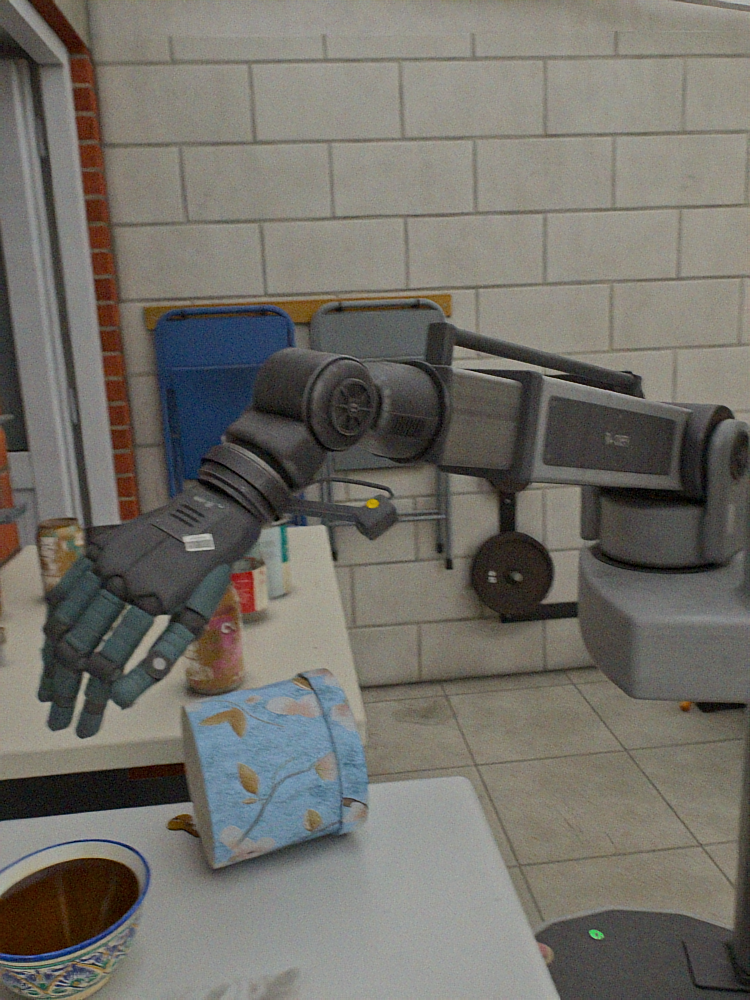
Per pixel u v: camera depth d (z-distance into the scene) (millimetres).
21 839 738
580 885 1887
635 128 2621
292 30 2455
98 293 2471
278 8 2439
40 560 1193
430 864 682
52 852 619
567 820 2126
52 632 488
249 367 2560
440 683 2933
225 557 517
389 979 567
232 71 2458
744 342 2808
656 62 2587
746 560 856
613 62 2573
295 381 556
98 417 2486
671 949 1361
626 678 843
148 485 2686
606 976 1313
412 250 2623
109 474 2525
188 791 1212
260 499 536
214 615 866
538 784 2290
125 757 805
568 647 2972
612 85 2587
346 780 664
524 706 2736
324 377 548
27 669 978
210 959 591
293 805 653
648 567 968
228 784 636
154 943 609
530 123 2583
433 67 2518
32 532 2505
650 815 2131
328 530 2729
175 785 1209
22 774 797
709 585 900
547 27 2532
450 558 2790
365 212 2583
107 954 541
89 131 2377
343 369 556
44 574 1194
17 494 2478
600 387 2780
